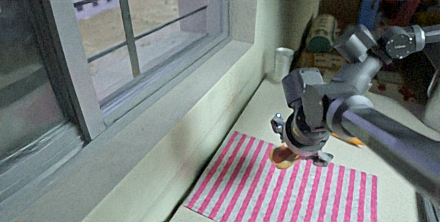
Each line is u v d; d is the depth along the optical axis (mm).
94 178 391
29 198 344
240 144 727
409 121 828
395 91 1185
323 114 305
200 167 679
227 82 726
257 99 931
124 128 497
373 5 2259
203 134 649
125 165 418
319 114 312
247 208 557
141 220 466
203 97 600
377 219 527
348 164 672
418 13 3795
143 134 484
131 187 419
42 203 350
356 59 548
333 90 316
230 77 740
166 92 603
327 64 1585
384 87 1212
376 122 243
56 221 329
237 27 887
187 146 580
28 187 360
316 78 389
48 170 385
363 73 528
